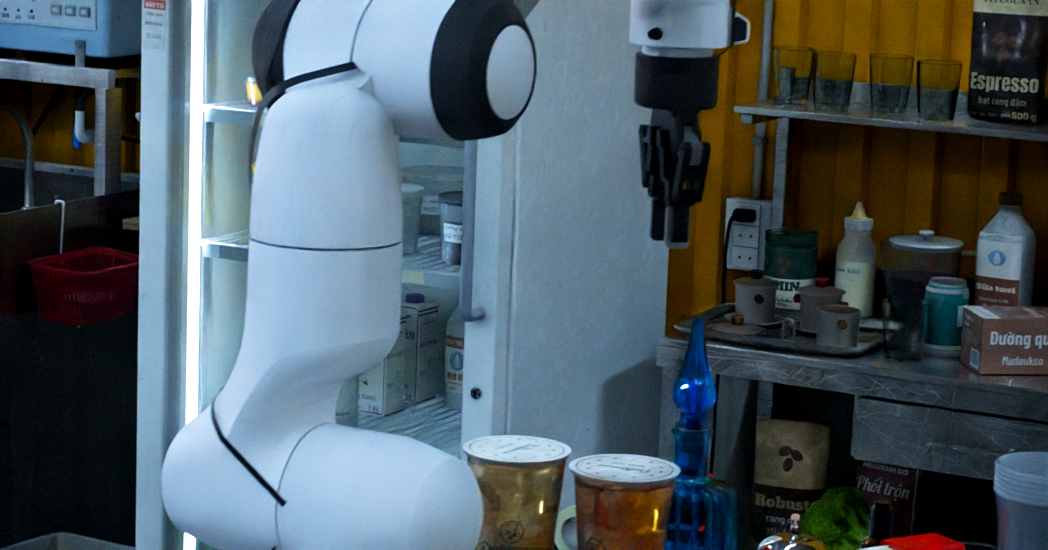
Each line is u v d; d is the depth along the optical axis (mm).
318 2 1922
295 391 1879
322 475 1862
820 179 4409
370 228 1843
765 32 4378
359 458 1860
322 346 1846
